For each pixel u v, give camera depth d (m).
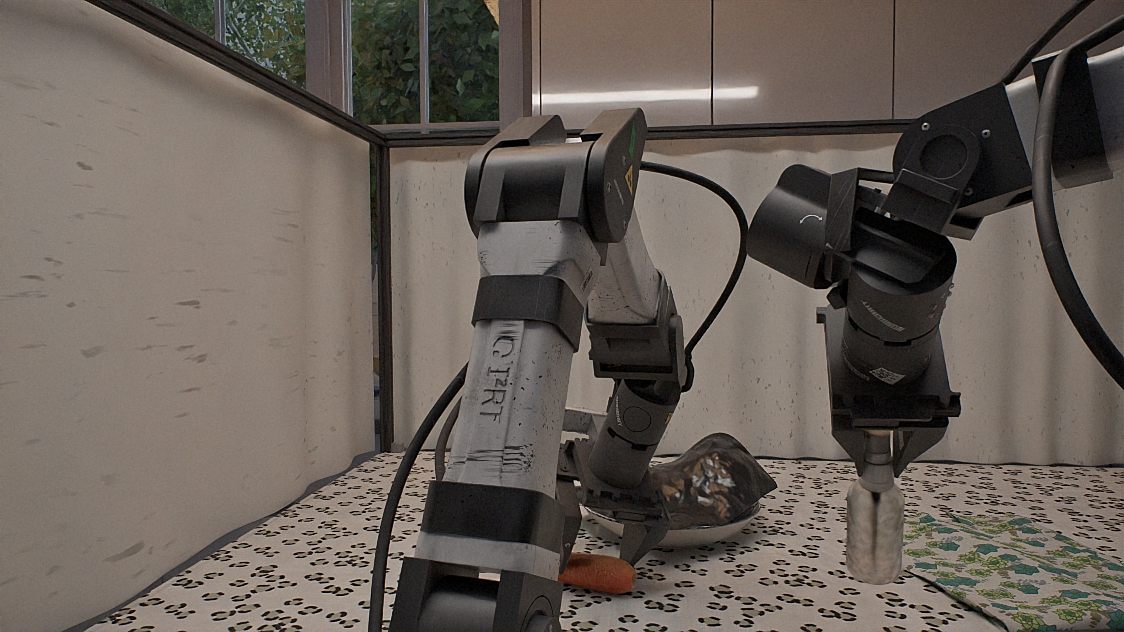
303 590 0.765
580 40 1.733
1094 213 1.257
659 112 1.719
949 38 1.638
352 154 1.334
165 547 0.812
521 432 0.394
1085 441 1.275
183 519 0.846
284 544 0.902
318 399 1.202
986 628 0.673
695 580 0.786
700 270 1.351
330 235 1.223
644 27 1.715
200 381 0.882
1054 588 0.724
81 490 0.693
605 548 0.883
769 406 1.356
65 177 0.676
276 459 1.036
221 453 0.932
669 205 1.357
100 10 0.714
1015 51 1.623
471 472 0.392
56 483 0.670
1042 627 0.655
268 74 0.957
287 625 0.685
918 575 0.784
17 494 0.635
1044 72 0.384
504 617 0.355
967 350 1.297
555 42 1.741
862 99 1.665
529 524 0.375
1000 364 1.285
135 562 0.755
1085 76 0.373
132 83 0.758
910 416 0.503
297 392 1.102
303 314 1.136
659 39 1.712
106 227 0.719
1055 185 0.412
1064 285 0.284
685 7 1.702
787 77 1.682
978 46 1.632
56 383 0.669
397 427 1.451
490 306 0.427
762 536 0.923
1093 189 1.256
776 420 1.350
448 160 1.404
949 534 0.867
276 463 1.036
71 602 0.685
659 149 1.348
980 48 1.631
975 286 1.287
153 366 0.791
